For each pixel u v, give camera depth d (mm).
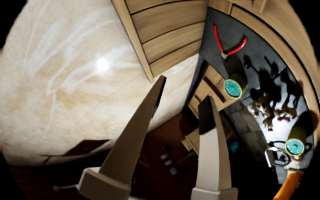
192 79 711
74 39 123
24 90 74
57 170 531
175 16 197
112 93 348
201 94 745
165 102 797
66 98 216
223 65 329
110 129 616
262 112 180
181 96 924
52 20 53
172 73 479
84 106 300
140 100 527
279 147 138
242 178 991
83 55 168
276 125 159
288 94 91
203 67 636
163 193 1234
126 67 288
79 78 207
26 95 85
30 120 124
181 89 757
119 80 317
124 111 524
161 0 141
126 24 150
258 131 665
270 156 174
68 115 270
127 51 240
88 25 120
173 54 341
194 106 1050
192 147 1128
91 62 198
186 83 709
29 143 140
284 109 98
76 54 153
